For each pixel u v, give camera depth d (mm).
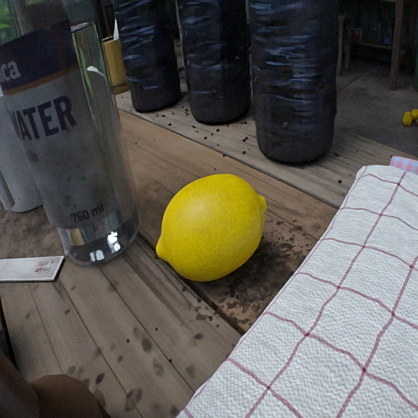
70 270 225
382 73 2447
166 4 395
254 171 290
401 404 96
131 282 209
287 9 215
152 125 410
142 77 418
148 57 404
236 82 352
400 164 218
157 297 196
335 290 147
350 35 2408
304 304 150
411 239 154
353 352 117
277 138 276
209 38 322
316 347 126
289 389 116
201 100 364
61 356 170
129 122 434
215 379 137
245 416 114
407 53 2208
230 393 126
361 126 1721
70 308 197
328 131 271
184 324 179
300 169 283
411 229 160
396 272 140
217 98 356
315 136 266
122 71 544
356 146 301
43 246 251
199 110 374
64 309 197
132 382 155
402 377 104
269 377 124
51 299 205
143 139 381
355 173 267
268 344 139
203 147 340
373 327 123
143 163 334
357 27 2650
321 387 111
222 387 131
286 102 253
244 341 149
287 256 206
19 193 284
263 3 225
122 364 163
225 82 347
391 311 126
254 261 207
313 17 217
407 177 188
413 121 1711
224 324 175
